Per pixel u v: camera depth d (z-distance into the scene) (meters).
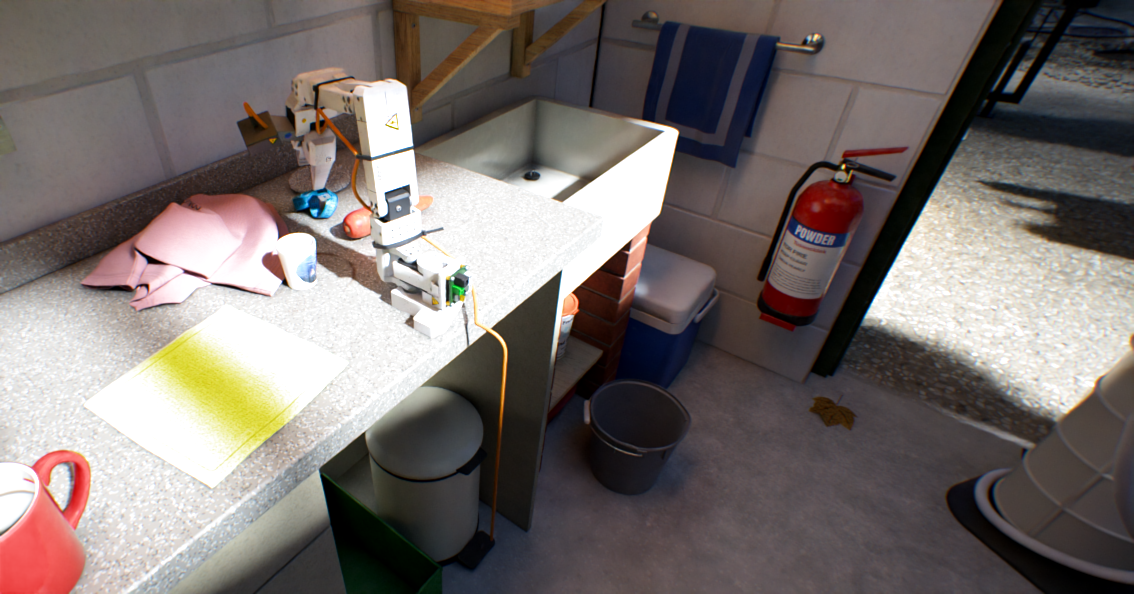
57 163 0.780
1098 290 2.227
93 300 0.757
